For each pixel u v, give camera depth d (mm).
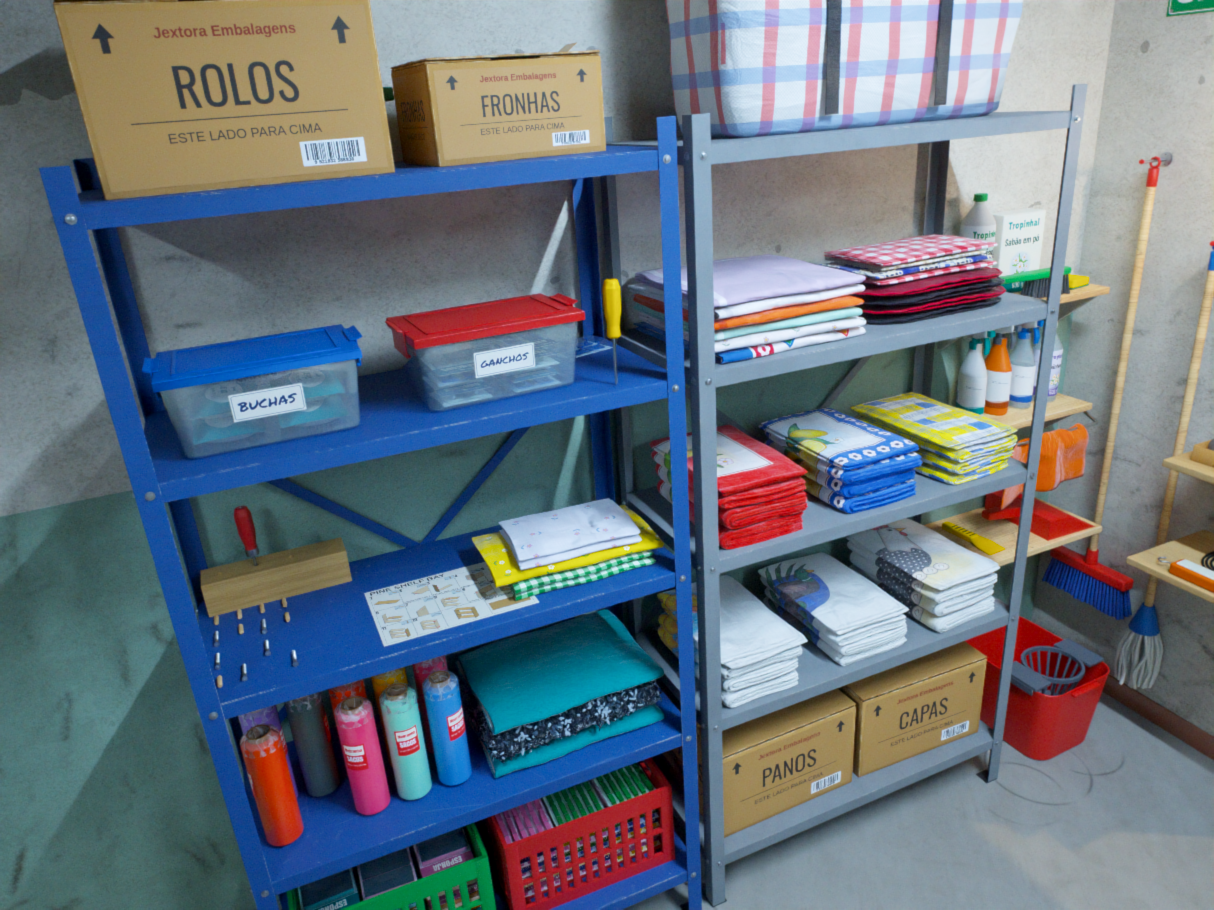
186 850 1964
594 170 1413
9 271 1483
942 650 2358
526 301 1658
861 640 2074
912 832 2295
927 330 1813
